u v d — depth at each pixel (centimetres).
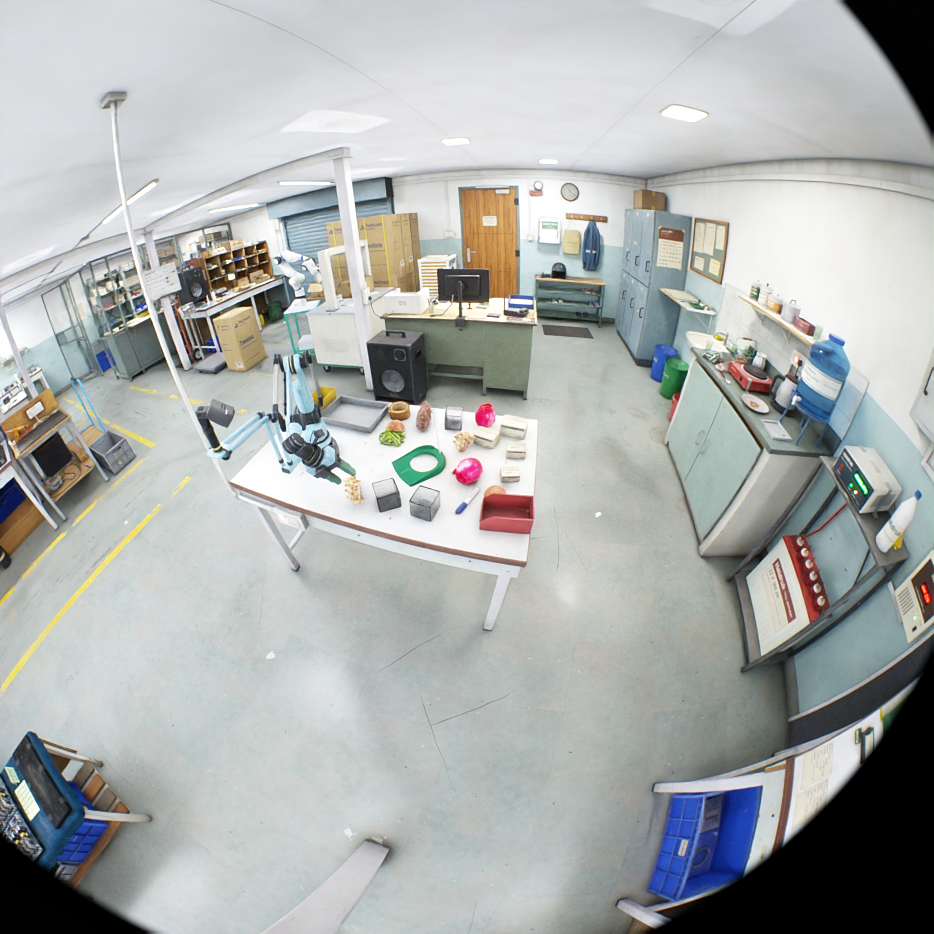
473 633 127.5
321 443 129.4
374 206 489.2
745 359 141.8
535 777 61.8
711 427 142.5
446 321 281.3
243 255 545.8
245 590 154.1
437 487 116.4
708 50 30.7
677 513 157.1
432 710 97.1
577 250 410.1
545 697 93.0
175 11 27.6
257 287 537.2
